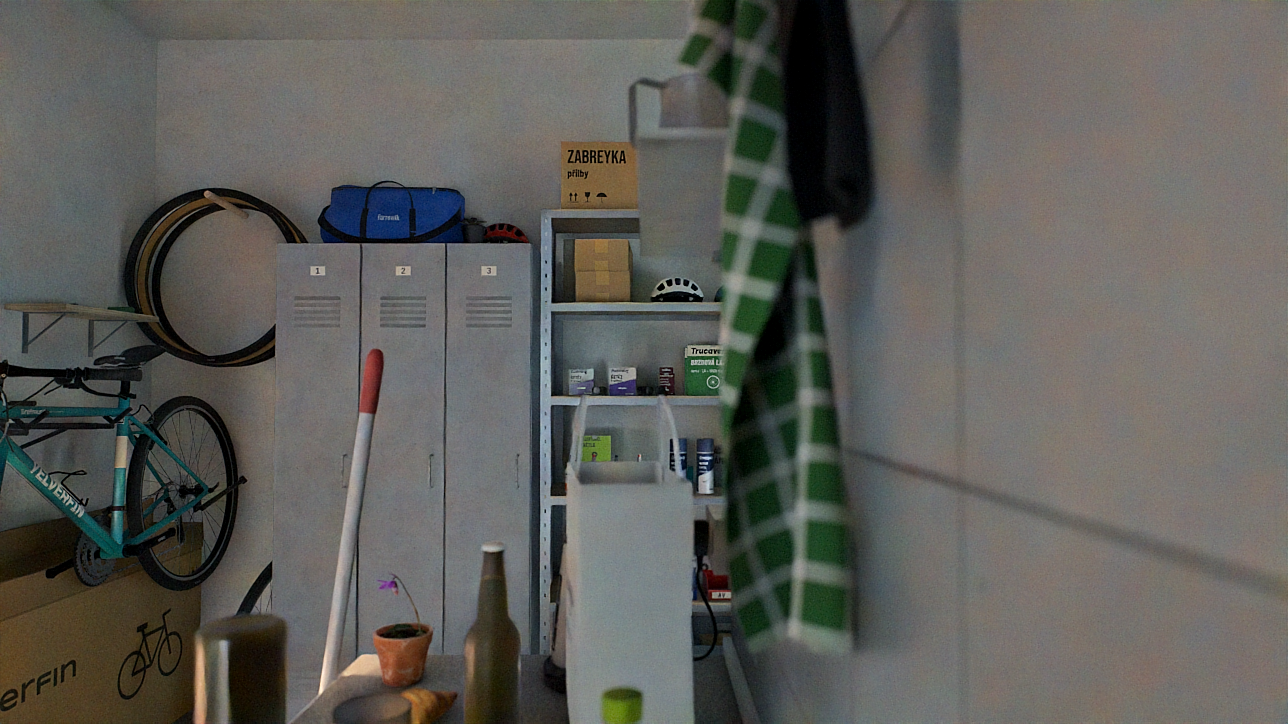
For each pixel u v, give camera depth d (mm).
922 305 420
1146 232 232
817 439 485
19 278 2681
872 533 513
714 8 540
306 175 3422
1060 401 280
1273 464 185
